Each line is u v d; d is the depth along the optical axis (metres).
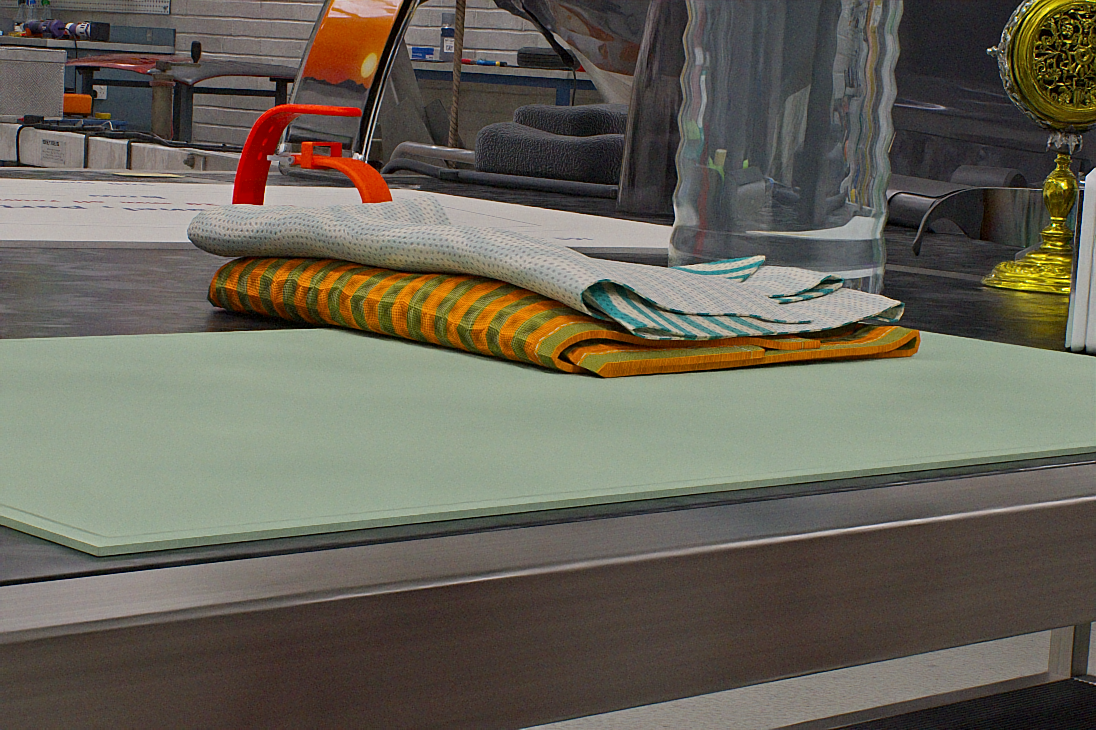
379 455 0.543
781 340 0.768
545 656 0.446
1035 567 0.547
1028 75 1.129
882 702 3.736
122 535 0.437
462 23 6.928
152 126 8.169
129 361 0.677
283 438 0.558
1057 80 1.139
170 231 1.141
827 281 0.838
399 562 0.438
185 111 11.102
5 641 0.369
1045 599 0.551
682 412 0.642
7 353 0.678
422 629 0.425
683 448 0.580
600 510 0.501
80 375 0.643
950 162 4.345
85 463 0.509
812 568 0.494
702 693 0.477
